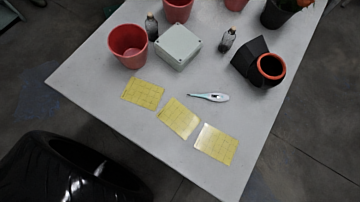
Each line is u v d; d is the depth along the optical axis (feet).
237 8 2.092
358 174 4.366
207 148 1.615
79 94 1.680
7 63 4.521
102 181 2.079
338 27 5.830
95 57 1.814
